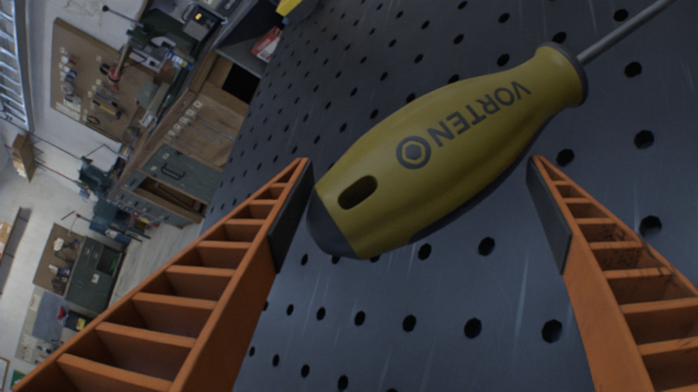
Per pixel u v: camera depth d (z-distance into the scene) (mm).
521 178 244
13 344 6082
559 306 189
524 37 288
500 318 215
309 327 350
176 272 90
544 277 204
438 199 115
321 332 335
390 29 474
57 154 5398
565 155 229
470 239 257
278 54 831
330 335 324
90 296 6789
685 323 62
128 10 2179
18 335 6186
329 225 119
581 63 127
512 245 229
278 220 108
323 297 354
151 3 2005
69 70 2778
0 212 6351
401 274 293
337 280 349
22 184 6709
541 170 117
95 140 4399
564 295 190
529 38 283
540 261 210
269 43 1652
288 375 343
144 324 86
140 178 3093
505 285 222
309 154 497
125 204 4393
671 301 63
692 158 155
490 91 117
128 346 74
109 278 7078
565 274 92
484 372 206
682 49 174
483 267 240
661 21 191
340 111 482
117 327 74
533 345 191
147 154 2566
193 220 3885
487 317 222
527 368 188
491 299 225
